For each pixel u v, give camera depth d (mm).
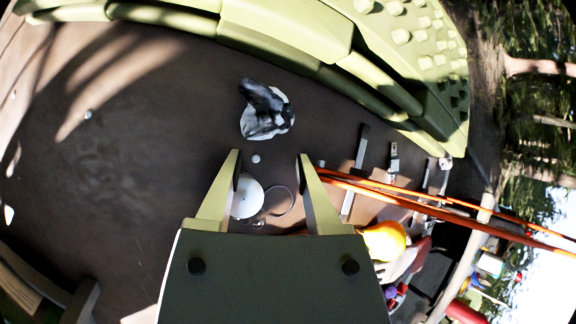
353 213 290
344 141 261
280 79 214
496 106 2420
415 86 219
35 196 99
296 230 254
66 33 88
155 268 188
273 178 230
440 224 1470
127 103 153
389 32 164
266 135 215
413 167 340
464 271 415
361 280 54
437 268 2164
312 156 245
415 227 387
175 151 183
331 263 59
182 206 194
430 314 459
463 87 265
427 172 359
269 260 57
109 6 95
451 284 439
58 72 99
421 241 377
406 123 263
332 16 137
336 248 64
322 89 236
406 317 2145
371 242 280
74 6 66
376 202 308
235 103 200
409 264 350
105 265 158
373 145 285
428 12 197
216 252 56
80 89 122
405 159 325
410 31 179
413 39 183
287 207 243
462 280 437
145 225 179
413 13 180
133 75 150
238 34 157
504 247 1064
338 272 56
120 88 147
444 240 1374
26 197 88
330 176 201
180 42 164
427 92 206
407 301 1912
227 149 205
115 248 164
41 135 100
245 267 54
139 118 162
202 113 188
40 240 101
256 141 215
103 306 153
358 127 268
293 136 231
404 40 160
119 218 165
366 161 283
